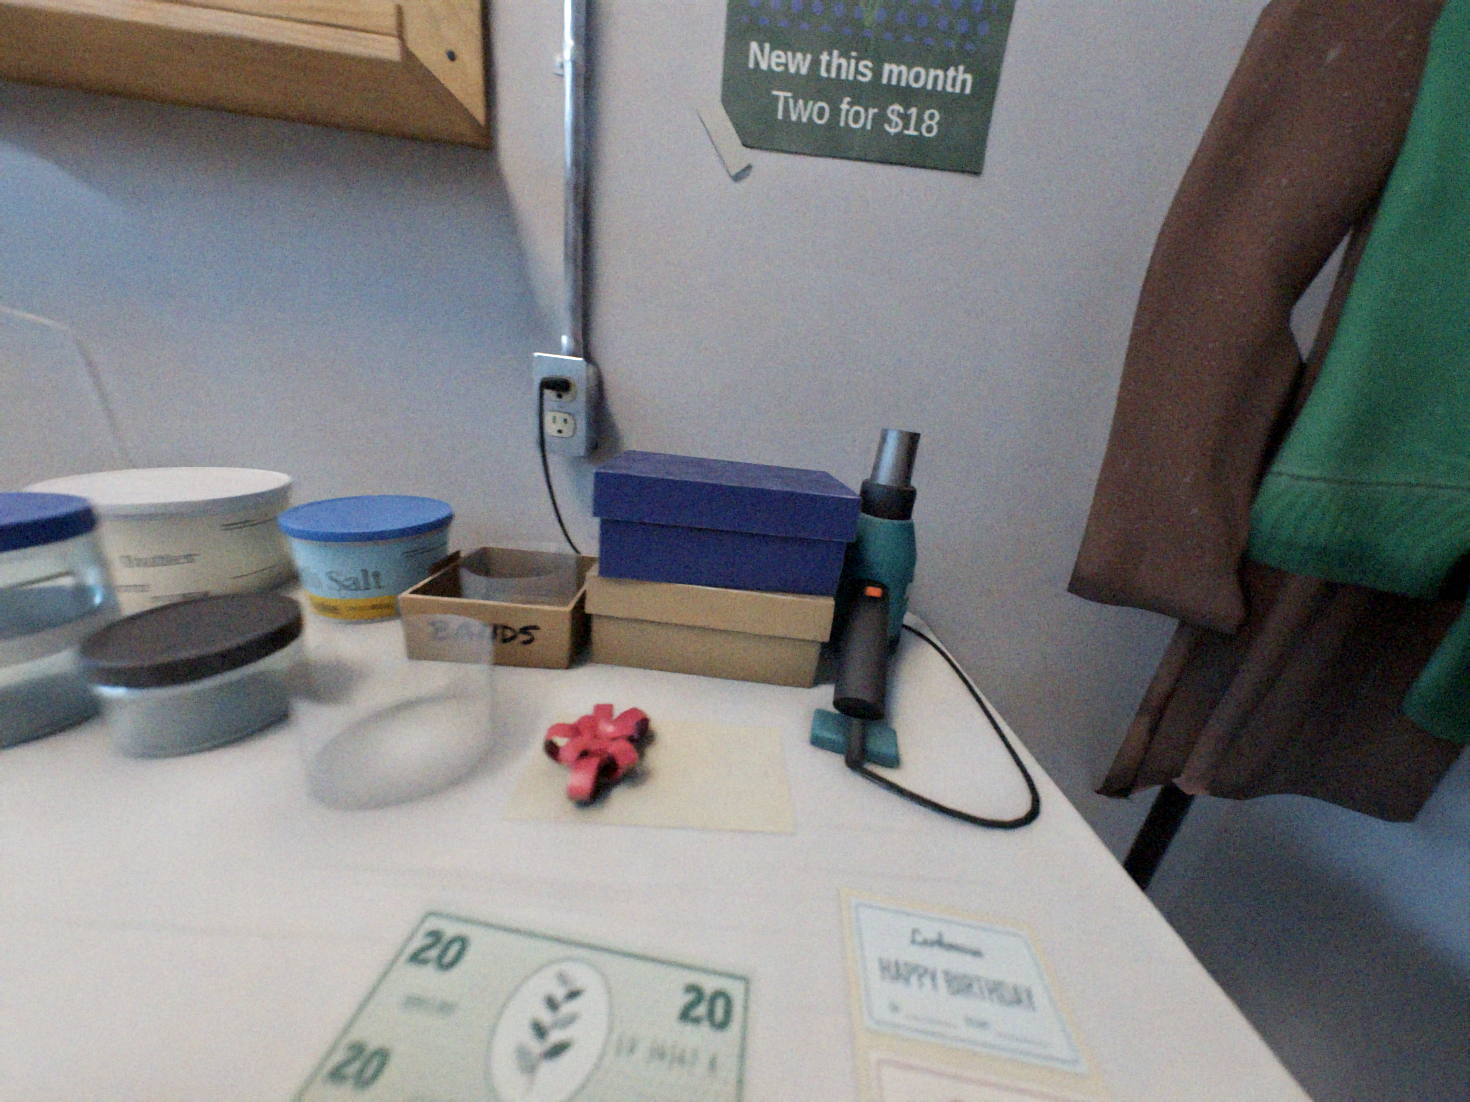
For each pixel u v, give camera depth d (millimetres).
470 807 251
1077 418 541
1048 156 463
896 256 489
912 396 532
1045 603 614
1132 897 247
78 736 264
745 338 513
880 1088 164
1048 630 626
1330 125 279
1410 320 221
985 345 516
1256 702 400
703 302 501
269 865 211
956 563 596
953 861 254
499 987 179
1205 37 435
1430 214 210
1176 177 469
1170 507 353
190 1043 156
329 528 376
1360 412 230
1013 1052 178
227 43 339
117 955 175
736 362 520
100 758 252
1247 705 398
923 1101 162
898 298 501
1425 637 409
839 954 204
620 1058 164
